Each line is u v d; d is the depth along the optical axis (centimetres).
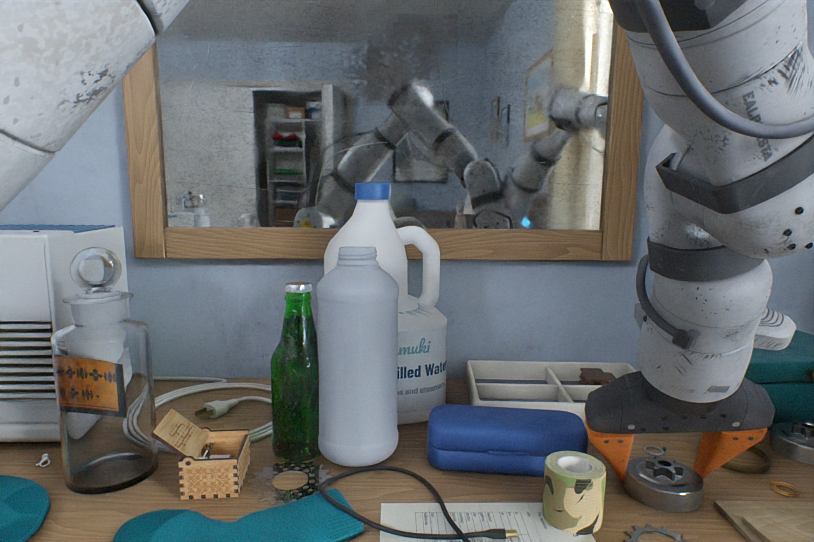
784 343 42.0
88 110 10.2
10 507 47.6
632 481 51.8
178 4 10.3
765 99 24.4
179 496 51.4
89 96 9.8
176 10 10.6
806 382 65.6
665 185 32.6
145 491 52.2
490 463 55.3
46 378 60.0
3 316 59.1
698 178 30.6
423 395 66.6
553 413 58.9
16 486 51.0
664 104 26.4
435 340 66.2
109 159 78.8
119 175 79.2
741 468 56.5
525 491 52.8
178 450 50.6
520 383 79.8
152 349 83.5
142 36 9.9
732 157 26.2
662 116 27.5
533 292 83.4
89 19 8.4
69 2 8.0
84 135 78.2
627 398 45.2
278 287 82.4
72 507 49.6
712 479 55.2
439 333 66.5
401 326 64.5
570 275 83.1
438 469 56.7
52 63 8.4
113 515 48.5
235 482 51.2
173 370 84.2
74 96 9.3
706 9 20.5
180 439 52.2
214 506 49.9
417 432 65.0
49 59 8.3
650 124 79.7
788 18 22.2
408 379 65.7
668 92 25.5
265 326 83.3
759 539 45.1
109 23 8.8
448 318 83.8
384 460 58.4
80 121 10.3
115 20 8.9
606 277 83.3
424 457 59.1
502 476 55.4
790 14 22.2
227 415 69.3
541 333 84.5
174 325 83.0
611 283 83.5
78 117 10.0
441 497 51.7
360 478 54.8
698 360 37.9
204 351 83.8
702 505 50.7
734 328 35.6
